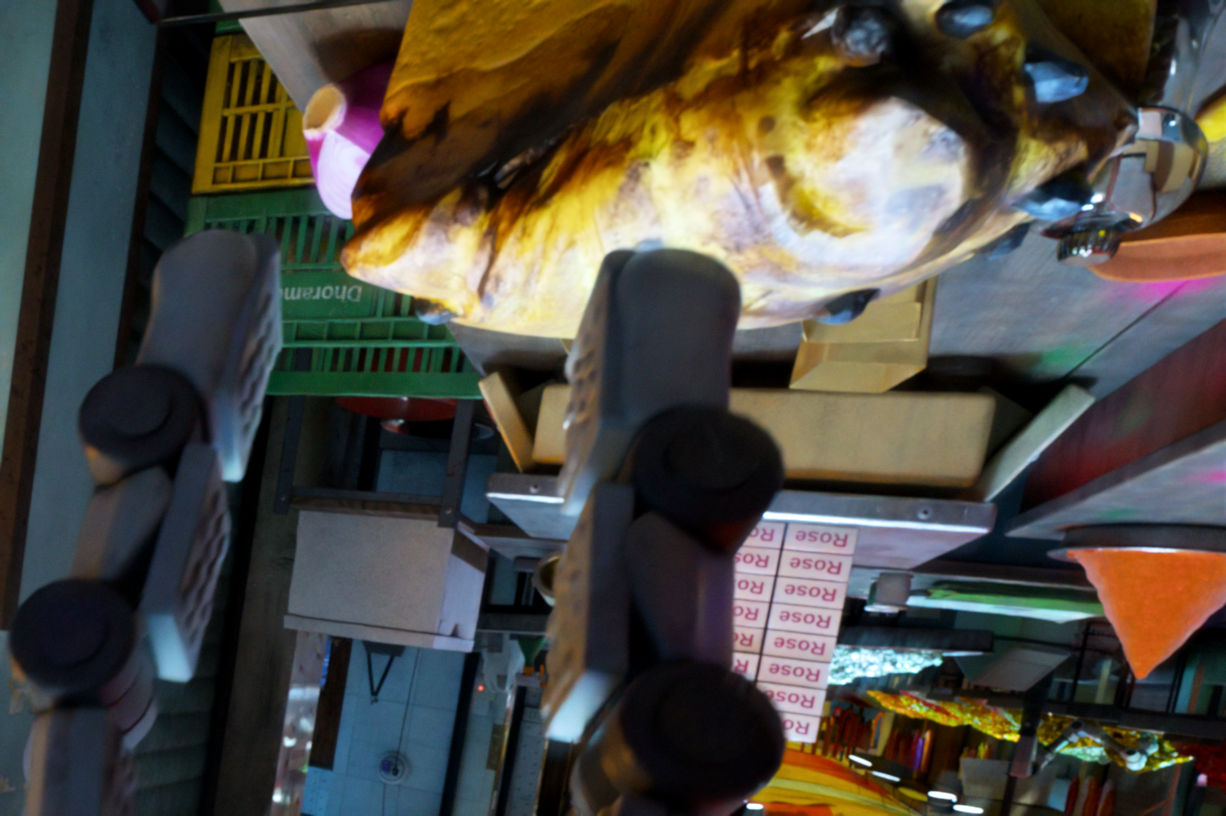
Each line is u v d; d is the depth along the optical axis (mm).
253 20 452
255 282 116
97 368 1464
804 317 314
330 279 1382
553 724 105
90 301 1421
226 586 2422
